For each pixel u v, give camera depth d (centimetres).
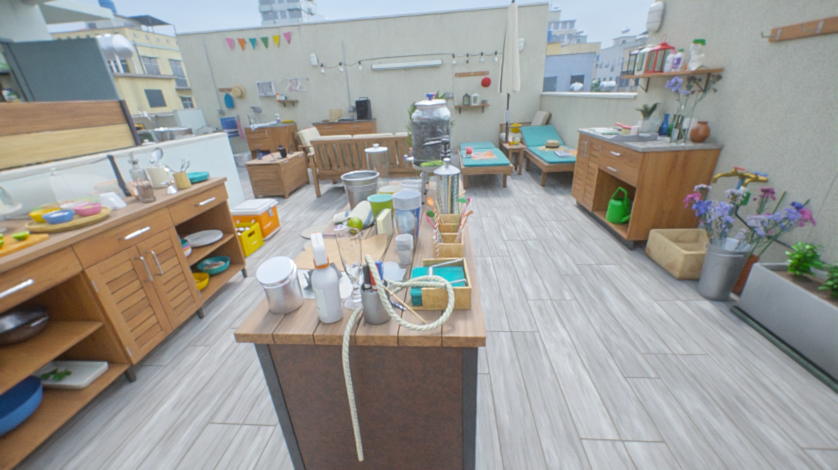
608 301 199.1
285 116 700.3
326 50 643.1
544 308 196.3
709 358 154.7
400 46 629.7
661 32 282.9
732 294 198.8
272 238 320.7
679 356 156.8
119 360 155.4
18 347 132.5
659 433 123.4
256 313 80.6
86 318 146.2
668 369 150.1
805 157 170.5
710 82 210.9
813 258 157.0
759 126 195.4
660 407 133.0
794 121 175.6
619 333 173.3
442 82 648.6
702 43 227.7
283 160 439.7
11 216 155.6
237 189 330.3
